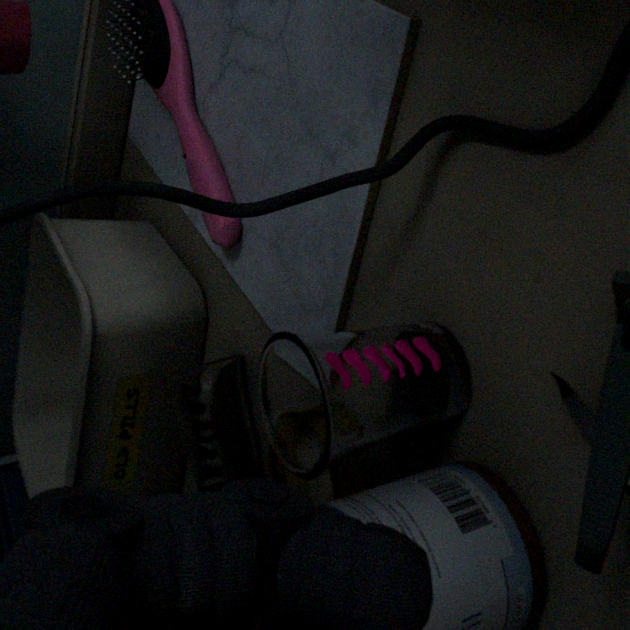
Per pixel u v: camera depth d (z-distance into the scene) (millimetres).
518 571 263
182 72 522
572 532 263
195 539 99
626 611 245
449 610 247
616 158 254
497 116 300
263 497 109
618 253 252
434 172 329
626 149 251
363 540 103
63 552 86
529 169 285
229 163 478
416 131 340
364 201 359
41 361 598
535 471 277
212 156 481
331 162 384
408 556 101
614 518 206
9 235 658
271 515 105
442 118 311
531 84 286
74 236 541
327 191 317
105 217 676
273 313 426
